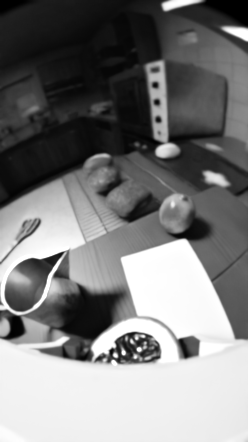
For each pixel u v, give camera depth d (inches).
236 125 24.66
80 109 89.61
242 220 8.03
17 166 84.14
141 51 24.11
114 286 7.23
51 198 19.25
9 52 23.88
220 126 27.52
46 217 16.80
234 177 15.68
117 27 16.97
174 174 17.50
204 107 22.46
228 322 4.78
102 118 53.00
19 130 82.02
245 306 4.98
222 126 27.64
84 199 17.49
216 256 7.04
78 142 91.16
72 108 86.77
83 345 3.00
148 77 19.24
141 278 7.13
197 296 5.96
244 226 7.71
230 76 14.87
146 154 22.59
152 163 20.53
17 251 14.28
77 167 103.45
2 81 46.62
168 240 8.31
